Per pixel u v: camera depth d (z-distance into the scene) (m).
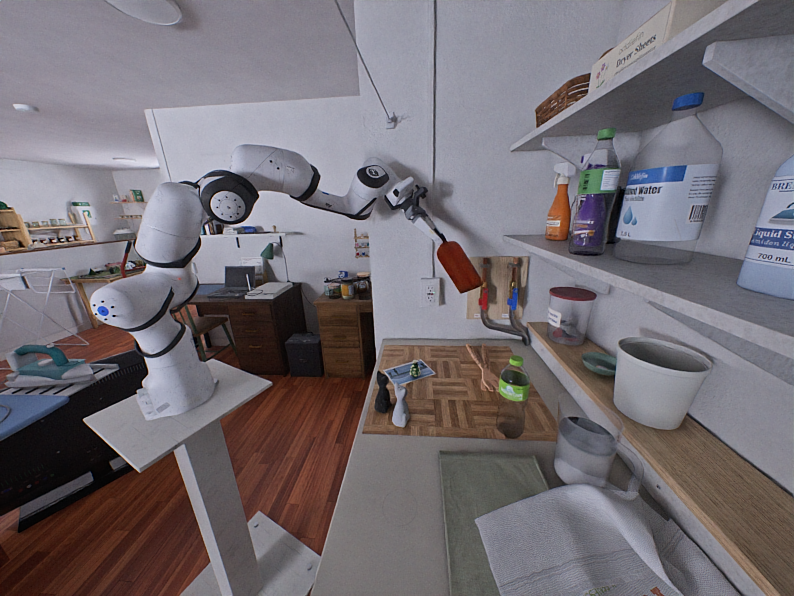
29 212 4.562
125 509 1.421
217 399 0.811
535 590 0.394
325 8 1.281
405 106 0.926
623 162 0.745
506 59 0.866
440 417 0.728
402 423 0.694
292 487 1.496
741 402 0.517
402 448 0.641
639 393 0.572
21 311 3.106
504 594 0.393
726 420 0.542
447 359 1.000
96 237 5.474
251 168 0.655
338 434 1.832
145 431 0.702
